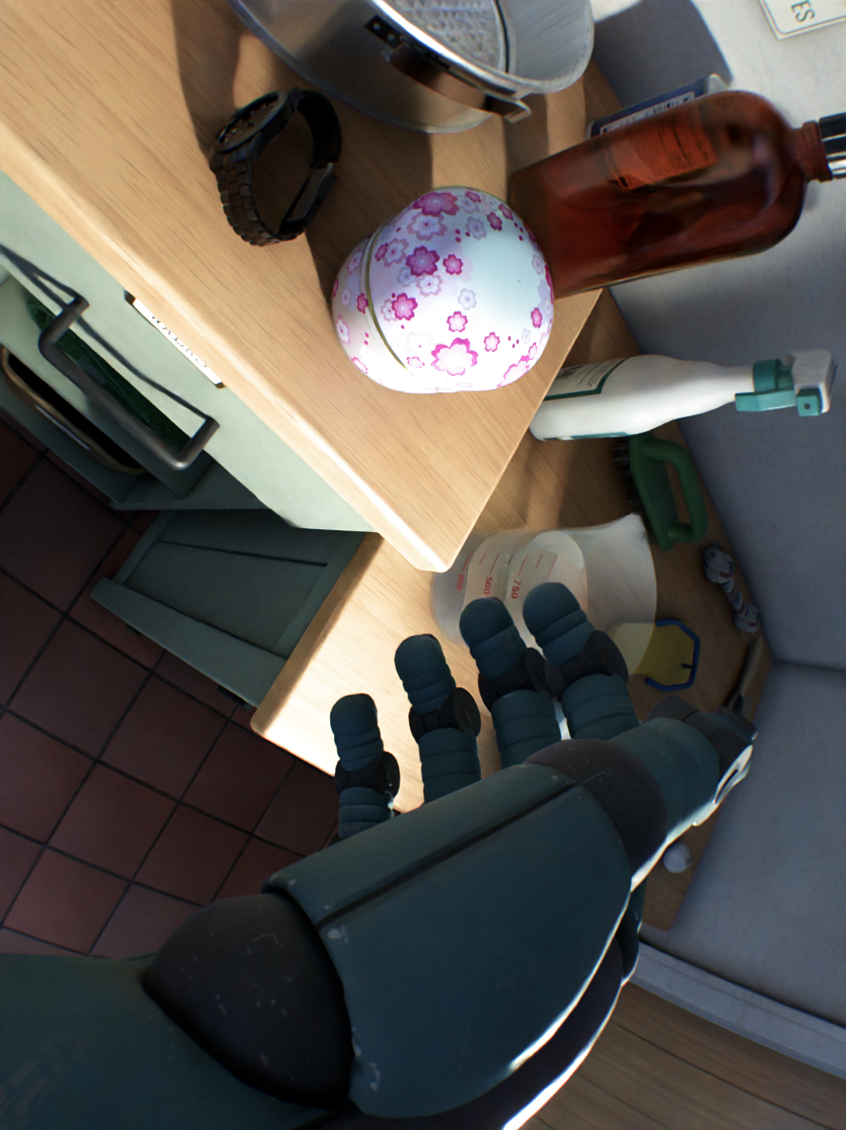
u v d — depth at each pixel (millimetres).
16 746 929
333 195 271
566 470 599
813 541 793
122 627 1049
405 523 316
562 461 593
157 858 1105
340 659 441
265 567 621
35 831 949
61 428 836
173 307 233
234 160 212
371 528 385
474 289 223
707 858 997
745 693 963
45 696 962
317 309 272
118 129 202
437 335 227
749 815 994
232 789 1209
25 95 175
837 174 212
